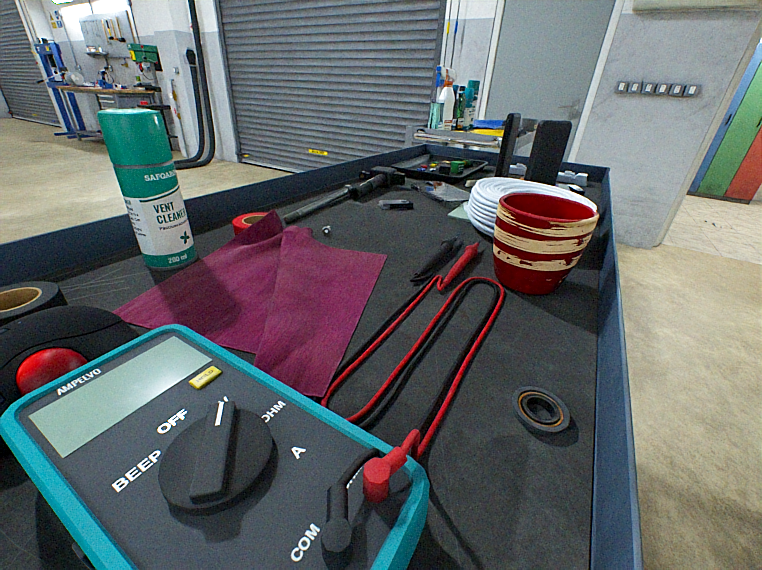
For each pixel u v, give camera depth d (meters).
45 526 0.145
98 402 0.155
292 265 0.343
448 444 0.191
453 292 0.332
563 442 0.196
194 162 4.545
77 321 0.210
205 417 0.144
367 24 3.258
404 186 0.704
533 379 0.239
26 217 2.742
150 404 0.156
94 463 0.130
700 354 1.623
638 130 2.506
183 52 4.401
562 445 0.194
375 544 0.112
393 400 0.217
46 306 0.259
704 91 2.243
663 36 2.238
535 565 0.143
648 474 1.079
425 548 0.146
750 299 2.125
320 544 0.111
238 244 0.404
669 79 2.308
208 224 0.466
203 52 4.433
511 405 0.218
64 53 6.258
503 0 2.614
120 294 0.306
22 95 7.946
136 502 0.119
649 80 2.363
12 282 0.313
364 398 0.217
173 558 0.106
